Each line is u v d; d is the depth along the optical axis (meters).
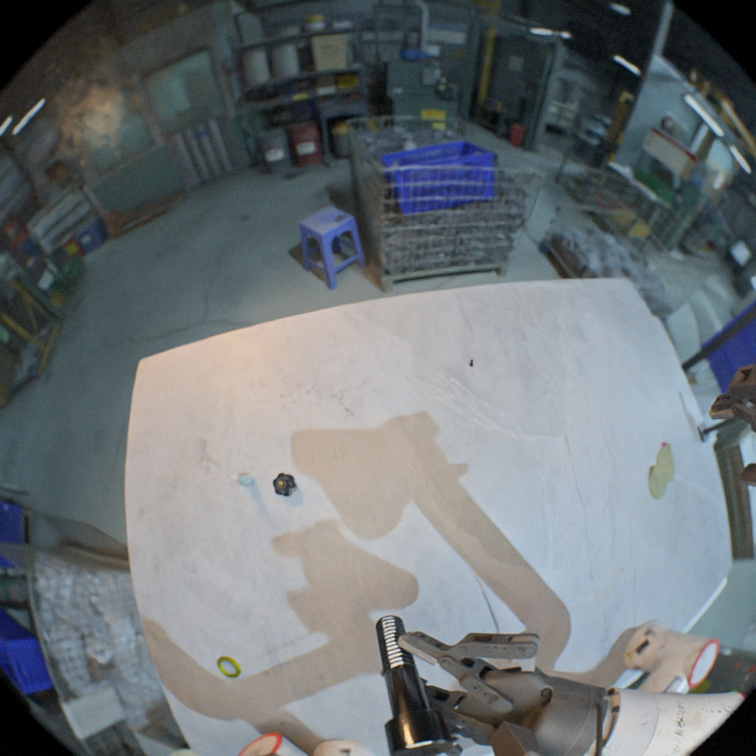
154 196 2.826
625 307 0.708
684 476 0.463
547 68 1.998
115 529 1.171
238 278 2.007
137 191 2.601
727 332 0.988
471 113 4.321
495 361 0.621
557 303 0.701
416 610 0.409
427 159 1.486
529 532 0.461
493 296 0.706
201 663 0.327
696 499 0.428
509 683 0.106
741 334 1.193
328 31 1.355
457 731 0.100
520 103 2.946
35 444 1.369
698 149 1.149
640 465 0.495
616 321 0.680
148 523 0.462
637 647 0.271
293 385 0.605
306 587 0.429
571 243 1.714
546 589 0.405
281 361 0.631
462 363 0.620
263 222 2.350
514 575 0.426
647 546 0.406
